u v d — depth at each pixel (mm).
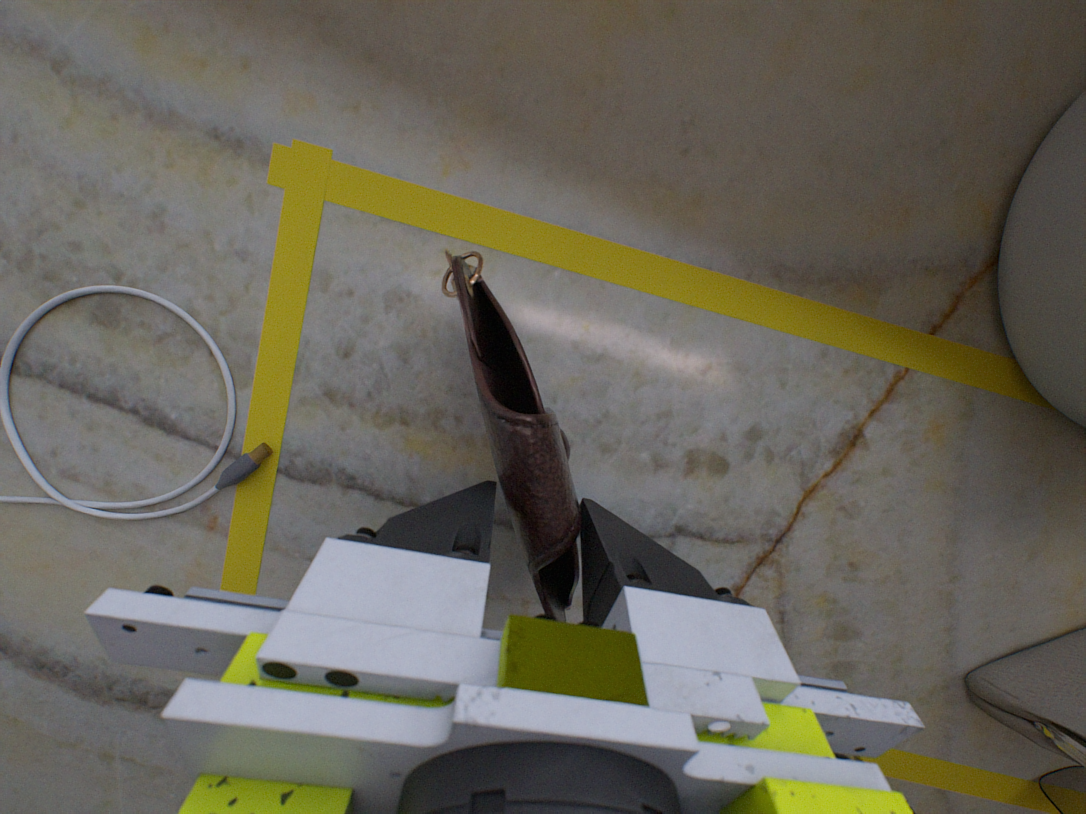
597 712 76
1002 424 255
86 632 260
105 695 266
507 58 219
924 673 278
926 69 225
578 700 77
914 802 293
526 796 67
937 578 269
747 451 253
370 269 233
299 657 82
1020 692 253
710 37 220
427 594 100
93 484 246
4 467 244
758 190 232
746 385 247
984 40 223
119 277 230
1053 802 278
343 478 249
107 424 241
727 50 221
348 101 220
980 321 245
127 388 239
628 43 219
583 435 249
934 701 282
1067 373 218
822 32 221
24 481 245
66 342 234
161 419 242
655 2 217
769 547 263
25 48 213
